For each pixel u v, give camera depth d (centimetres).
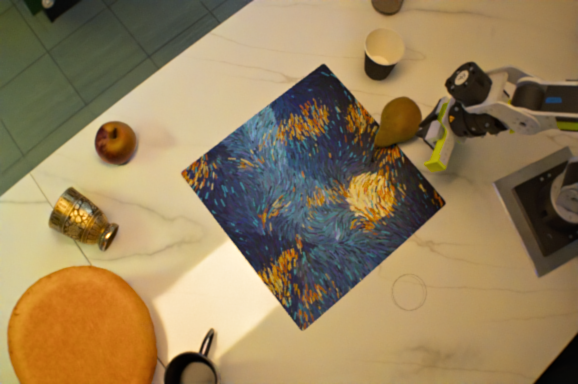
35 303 89.9
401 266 105.4
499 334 101.8
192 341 101.3
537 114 80.2
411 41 118.8
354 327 102.2
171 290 103.9
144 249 105.9
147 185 109.4
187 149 111.6
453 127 95.4
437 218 108.0
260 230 107.0
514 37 119.6
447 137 95.6
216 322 102.3
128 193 109.0
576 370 187.5
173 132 112.5
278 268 105.0
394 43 111.5
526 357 100.5
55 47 222.0
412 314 102.9
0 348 100.3
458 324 102.3
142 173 110.1
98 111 214.0
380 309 103.1
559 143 112.7
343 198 108.9
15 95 216.0
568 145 112.6
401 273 105.0
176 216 107.8
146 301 103.2
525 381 99.3
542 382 186.5
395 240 106.6
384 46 114.0
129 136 106.1
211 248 106.1
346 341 101.5
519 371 99.8
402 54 107.8
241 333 101.8
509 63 117.7
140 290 103.8
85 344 89.9
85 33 223.8
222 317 102.6
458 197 109.2
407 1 121.7
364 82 115.9
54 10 221.1
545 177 107.2
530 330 101.9
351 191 109.3
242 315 102.7
